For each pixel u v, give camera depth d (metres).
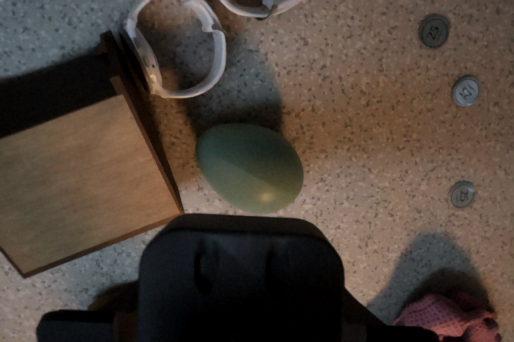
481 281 0.474
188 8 0.354
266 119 0.394
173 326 0.122
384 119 0.410
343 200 0.426
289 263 0.121
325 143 0.408
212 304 0.121
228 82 0.381
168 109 0.379
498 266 0.472
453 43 0.401
